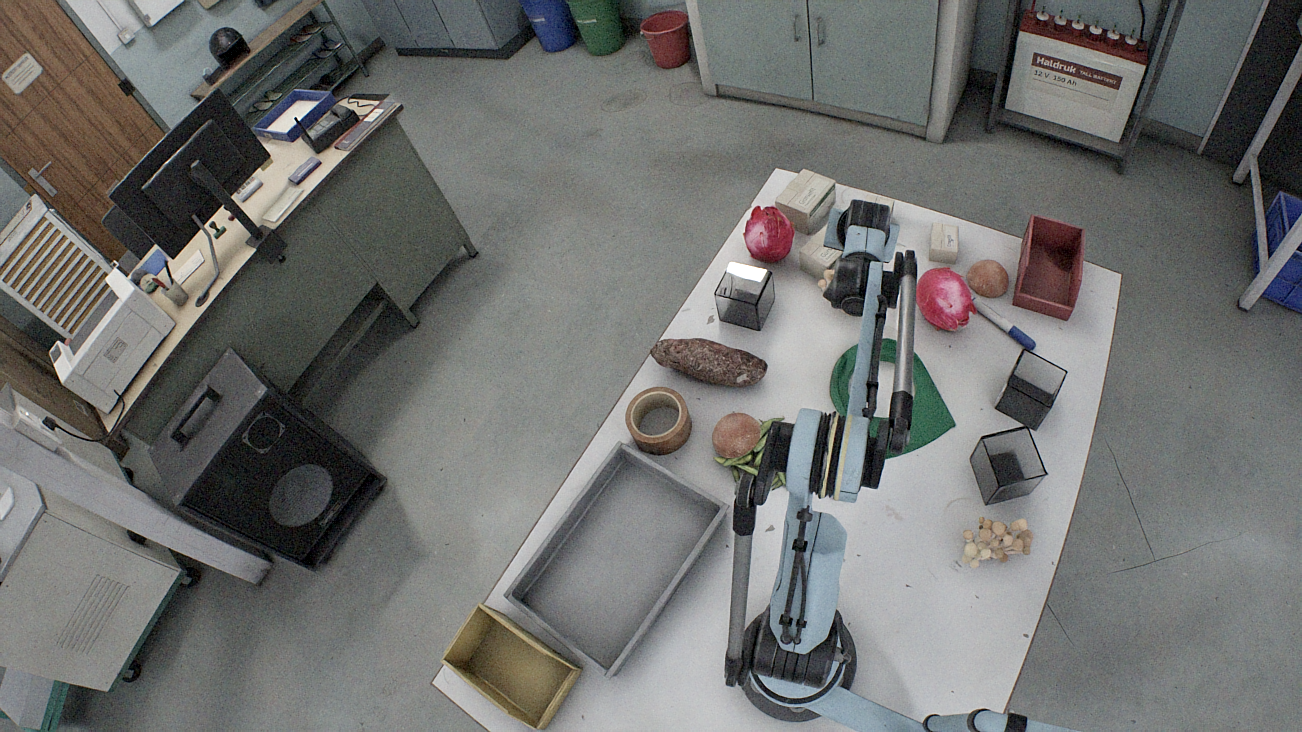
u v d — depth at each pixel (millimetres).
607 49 3125
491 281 2387
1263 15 1381
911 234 1100
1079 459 812
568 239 2410
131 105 2790
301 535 1737
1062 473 809
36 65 2209
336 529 1878
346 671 1673
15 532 1296
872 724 635
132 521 1419
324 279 1902
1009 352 931
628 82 2949
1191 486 1378
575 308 2209
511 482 1897
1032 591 739
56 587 1409
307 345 1933
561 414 1986
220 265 1639
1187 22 1602
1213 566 1254
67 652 1469
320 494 1780
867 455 442
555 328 2181
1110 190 1961
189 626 1870
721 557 875
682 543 895
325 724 1593
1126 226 1864
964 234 1073
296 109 2099
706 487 937
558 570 914
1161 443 1465
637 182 2501
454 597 1734
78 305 2157
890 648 753
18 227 1882
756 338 1056
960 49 2015
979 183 2110
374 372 2285
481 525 1841
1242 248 1694
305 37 3387
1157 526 1358
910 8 1832
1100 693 1201
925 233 1094
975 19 2158
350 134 1805
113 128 2749
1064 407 859
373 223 1990
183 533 1583
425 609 1732
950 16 1786
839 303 632
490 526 1833
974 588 764
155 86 2870
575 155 2703
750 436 908
